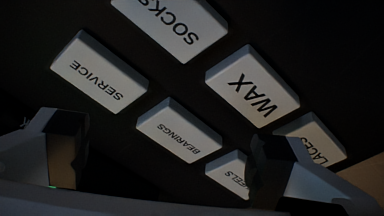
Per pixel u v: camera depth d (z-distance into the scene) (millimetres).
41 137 87
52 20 150
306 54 152
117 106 176
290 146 101
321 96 170
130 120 195
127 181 229
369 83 161
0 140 80
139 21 139
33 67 171
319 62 155
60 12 147
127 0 132
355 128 185
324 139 181
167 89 175
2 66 172
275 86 158
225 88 161
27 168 85
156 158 219
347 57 151
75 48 151
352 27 139
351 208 75
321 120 182
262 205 100
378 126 182
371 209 75
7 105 186
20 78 178
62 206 53
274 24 143
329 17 137
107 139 209
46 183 94
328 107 175
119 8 135
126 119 194
